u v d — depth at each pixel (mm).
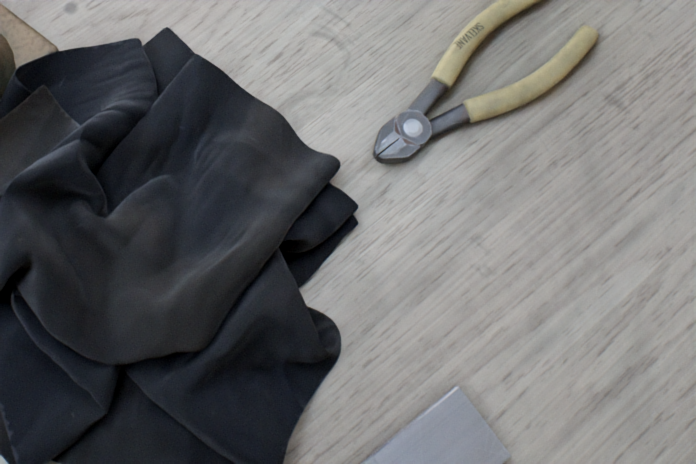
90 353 424
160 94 511
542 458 420
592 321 447
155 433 431
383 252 467
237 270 422
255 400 426
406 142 483
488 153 490
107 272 443
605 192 477
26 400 434
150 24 534
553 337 445
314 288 460
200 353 428
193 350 416
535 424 427
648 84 504
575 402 431
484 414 430
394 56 518
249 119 497
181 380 418
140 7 540
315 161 476
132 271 438
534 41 520
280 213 439
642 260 460
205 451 425
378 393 436
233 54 523
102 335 432
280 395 431
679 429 424
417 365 441
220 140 489
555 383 435
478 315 451
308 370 441
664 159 484
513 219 473
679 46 514
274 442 409
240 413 419
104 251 444
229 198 458
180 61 519
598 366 438
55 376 440
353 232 473
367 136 497
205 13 536
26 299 424
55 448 422
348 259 466
